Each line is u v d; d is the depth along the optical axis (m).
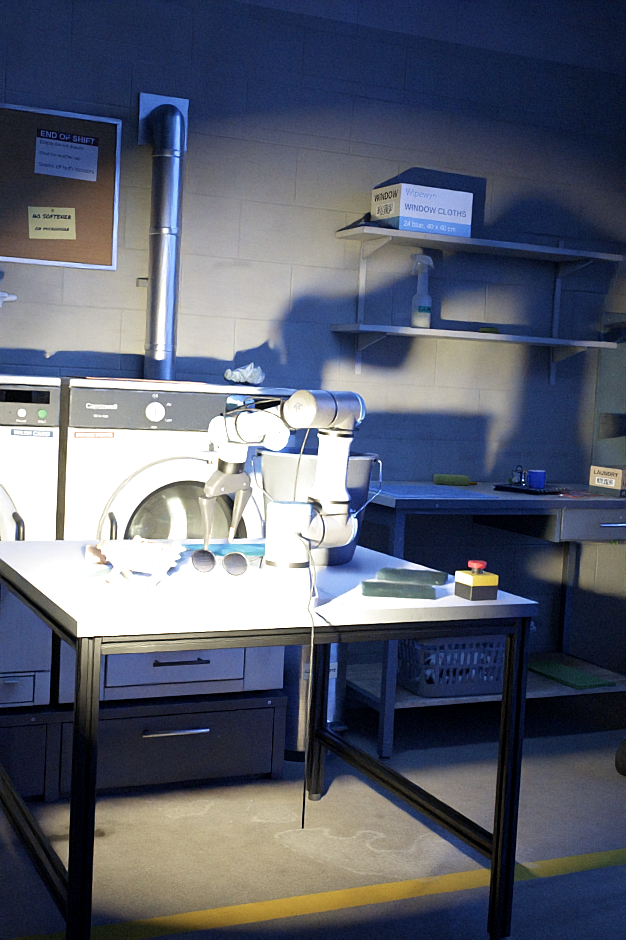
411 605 2.484
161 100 3.997
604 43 4.721
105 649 2.200
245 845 3.147
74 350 3.961
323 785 3.513
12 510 3.232
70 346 3.954
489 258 4.592
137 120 3.979
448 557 4.638
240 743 3.610
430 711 4.538
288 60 4.179
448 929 2.719
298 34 4.186
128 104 3.961
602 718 4.562
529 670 4.484
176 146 3.911
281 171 4.206
